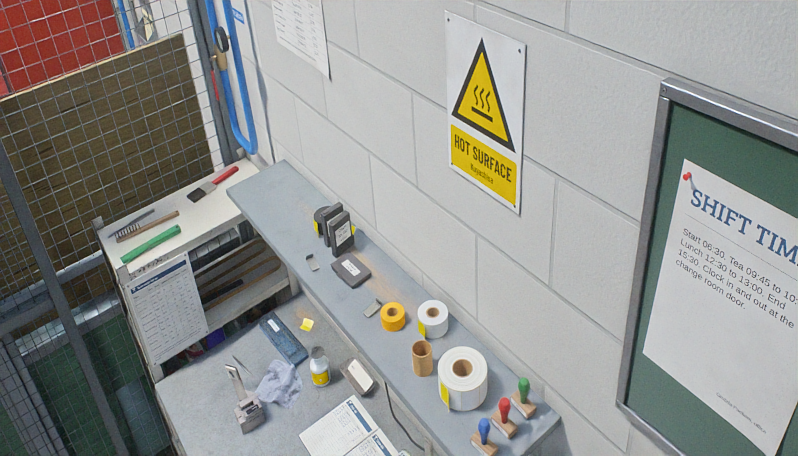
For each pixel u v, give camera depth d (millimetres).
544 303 1176
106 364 2480
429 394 1321
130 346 2519
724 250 807
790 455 827
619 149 910
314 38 1598
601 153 941
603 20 859
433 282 1508
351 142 1625
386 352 1418
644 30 812
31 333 2304
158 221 2125
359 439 1878
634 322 974
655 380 986
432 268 1489
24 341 2276
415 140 1363
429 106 1276
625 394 1051
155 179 2274
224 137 2370
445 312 1439
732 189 769
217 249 2575
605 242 994
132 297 1980
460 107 1185
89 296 2352
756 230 761
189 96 2326
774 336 788
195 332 2175
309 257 1675
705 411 922
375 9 1323
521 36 998
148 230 2113
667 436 1005
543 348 1226
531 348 1260
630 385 1037
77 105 2095
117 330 2459
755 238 765
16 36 3028
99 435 2549
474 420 1264
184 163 2405
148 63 2192
